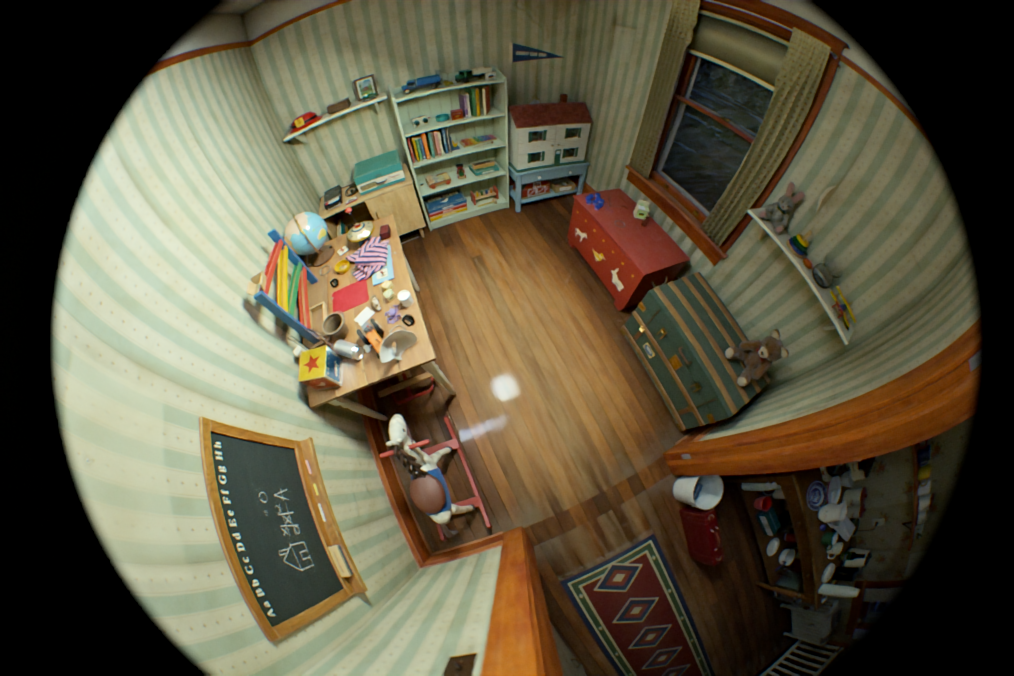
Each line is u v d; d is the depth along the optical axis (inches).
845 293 27.98
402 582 35.60
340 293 48.37
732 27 14.76
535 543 54.24
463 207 92.85
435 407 68.31
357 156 66.12
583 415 67.67
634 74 46.72
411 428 65.85
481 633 16.75
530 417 67.52
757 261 47.73
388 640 15.95
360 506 39.64
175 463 10.09
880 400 11.35
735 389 48.22
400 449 40.42
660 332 60.07
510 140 76.38
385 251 50.83
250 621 6.73
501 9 35.64
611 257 71.97
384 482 52.93
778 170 31.17
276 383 32.42
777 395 45.23
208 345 19.88
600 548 53.17
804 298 38.59
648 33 32.12
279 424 29.60
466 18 36.51
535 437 65.41
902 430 7.44
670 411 66.47
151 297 10.90
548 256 89.34
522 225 95.86
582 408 68.43
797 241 32.43
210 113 13.73
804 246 31.64
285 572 15.67
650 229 68.45
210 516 11.30
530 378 71.76
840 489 27.17
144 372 9.19
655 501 57.65
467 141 73.73
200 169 16.52
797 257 33.78
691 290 58.38
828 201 24.27
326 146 57.35
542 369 72.84
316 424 39.27
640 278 64.15
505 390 70.42
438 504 41.65
